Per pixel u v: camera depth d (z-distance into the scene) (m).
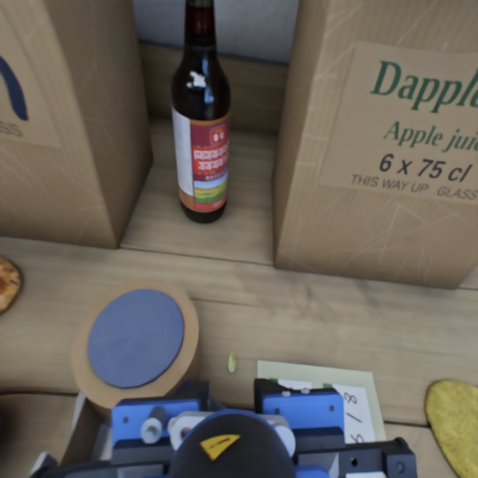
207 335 0.318
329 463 0.133
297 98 0.307
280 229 0.349
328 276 0.388
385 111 0.255
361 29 0.219
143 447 0.137
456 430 0.282
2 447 0.246
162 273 0.360
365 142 0.273
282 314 0.345
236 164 0.516
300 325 0.339
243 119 0.572
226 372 0.297
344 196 0.310
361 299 0.372
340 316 0.353
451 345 0.347
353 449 0.142
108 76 0.312
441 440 0.278
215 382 0.290
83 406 0.218
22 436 0.249
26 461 0.241
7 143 0.287
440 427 0.282
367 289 0.382
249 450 0.099
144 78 0.533
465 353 0.343
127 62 0.357
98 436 0.249
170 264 0.369
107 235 0.357
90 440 0.235
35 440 0.248
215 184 0.378
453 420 0.287
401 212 0.321
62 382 0.275
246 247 0.401
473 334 0.360
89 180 0.309
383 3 0.210
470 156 0.278
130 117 0.380
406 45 0.225
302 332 0.334
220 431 0.110
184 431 0.146
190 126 0.326
